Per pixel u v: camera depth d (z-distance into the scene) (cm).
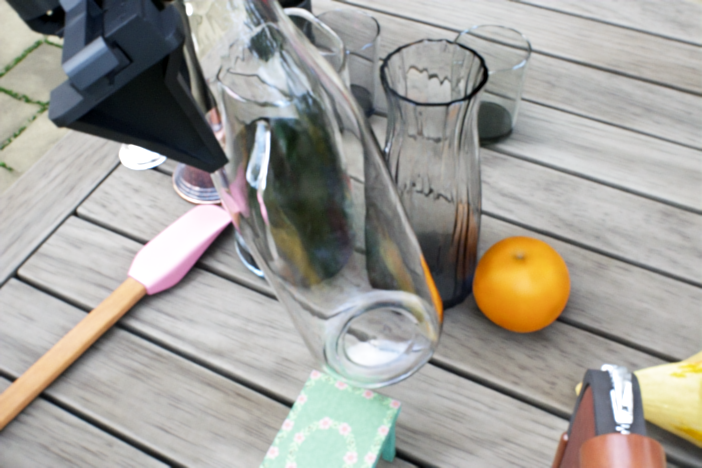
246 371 61.6
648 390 52.0
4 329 65.4
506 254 59.3
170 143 36.0
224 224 69.1
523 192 72.0
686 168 72.7
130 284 65.8
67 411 62.2
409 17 90.3
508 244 59.9
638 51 84.0
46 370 61.1
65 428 59.2
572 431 41.8
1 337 64.9
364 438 50.5
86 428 59.1
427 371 60.7
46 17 34.5
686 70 81.6
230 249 69.5
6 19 227.4
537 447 56.3
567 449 42.9
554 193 71.7
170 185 74.9
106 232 71.6
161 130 35.4
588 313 63.2
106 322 63.7
